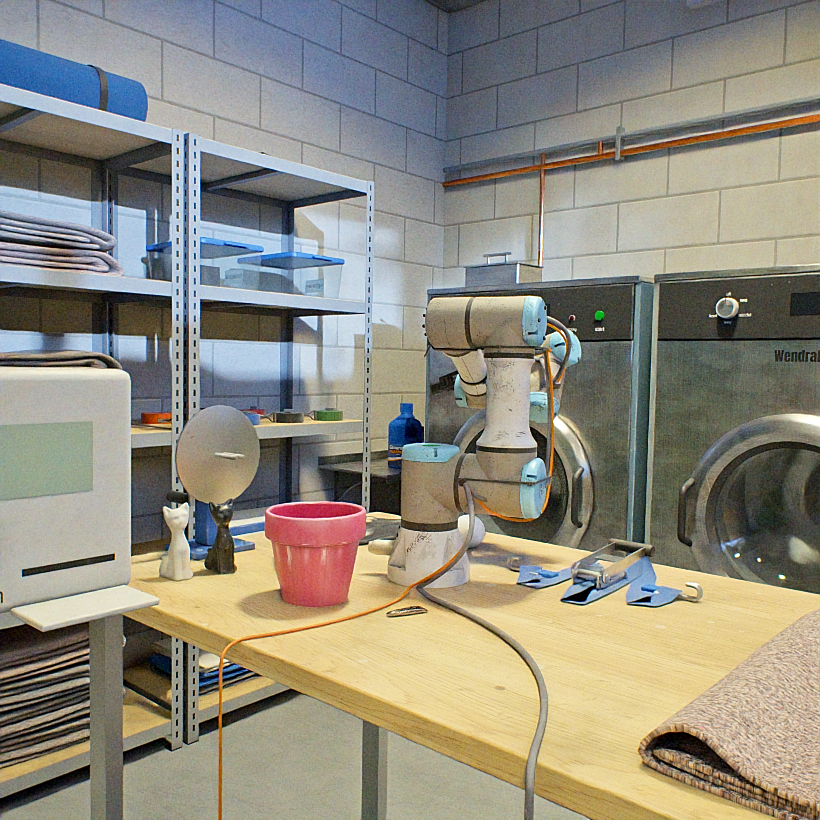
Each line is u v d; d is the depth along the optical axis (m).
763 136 3.026
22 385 0.637
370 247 2.977
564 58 3.582
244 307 3.160
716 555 2.246
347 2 3.496
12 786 2.087
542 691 0.782
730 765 0.606
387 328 3.800
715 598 1.143
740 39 3.070
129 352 2.806
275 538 1.049
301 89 3.327
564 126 3.593
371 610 1.045
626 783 0.626
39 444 0.649
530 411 1.313
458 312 1.158
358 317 3.650
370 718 0.787
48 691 2.202
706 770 0.621
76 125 2.285
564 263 3.615
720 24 3.119
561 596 1.139
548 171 3.656
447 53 4.024
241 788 2.242
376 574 1.240
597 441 2.524
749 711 0.677
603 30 3.451
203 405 3.048
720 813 0.586
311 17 3.347
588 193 3.524
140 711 2.498
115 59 2.710
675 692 0.806
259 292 2.605
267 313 3.247
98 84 2.277
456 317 1.157
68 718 2.252
